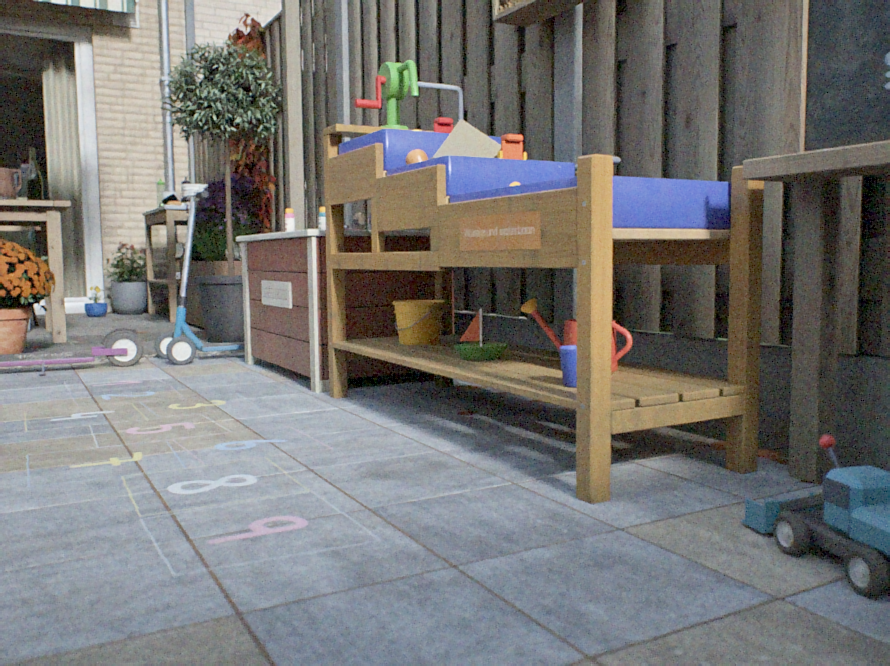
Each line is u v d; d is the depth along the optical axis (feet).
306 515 4.440
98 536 4.130
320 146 13.521
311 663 2.813
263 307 10.157
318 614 3.200
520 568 3.651
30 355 10.262
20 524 4.330
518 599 3.321
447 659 2.832
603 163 4.448
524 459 5.607
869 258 5.135
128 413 7.426
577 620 3.125
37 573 3.646
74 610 3.257
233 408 7.623
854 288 5.178
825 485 3.640
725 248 5.298
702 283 6.300
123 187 21.724
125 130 21.647
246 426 6.834
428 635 3.013
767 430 5.854
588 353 4.531
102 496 4.834
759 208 5.074
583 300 4.546
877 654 2.836
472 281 9.378
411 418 7.082
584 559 3.751
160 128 22.071
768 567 3.632
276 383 9.126
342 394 8.146
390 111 8.100
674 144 6.626
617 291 7.333
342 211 8.006
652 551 3.844
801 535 3.690
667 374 5.645
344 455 5.774
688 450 5.813
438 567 3.676
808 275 4.920
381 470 5.356
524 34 8.398
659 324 6.755
